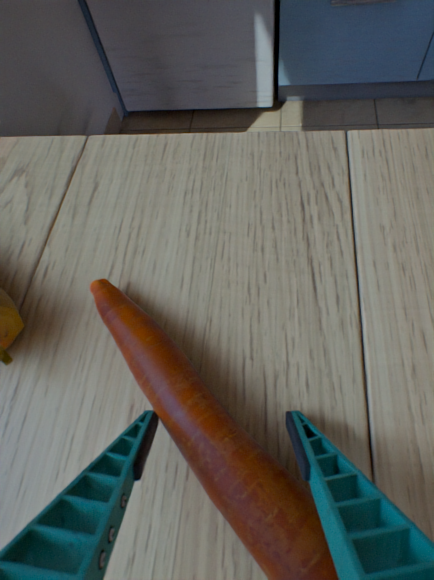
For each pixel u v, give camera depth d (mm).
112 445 113
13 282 187
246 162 211
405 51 1141
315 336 157
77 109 1130
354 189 193
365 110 1325
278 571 102
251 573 121
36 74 937
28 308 179
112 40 1171
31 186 219
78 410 153
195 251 185
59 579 69
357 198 190
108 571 125
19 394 159
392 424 138
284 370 152
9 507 138
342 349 153
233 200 198
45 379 161
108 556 84
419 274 166
